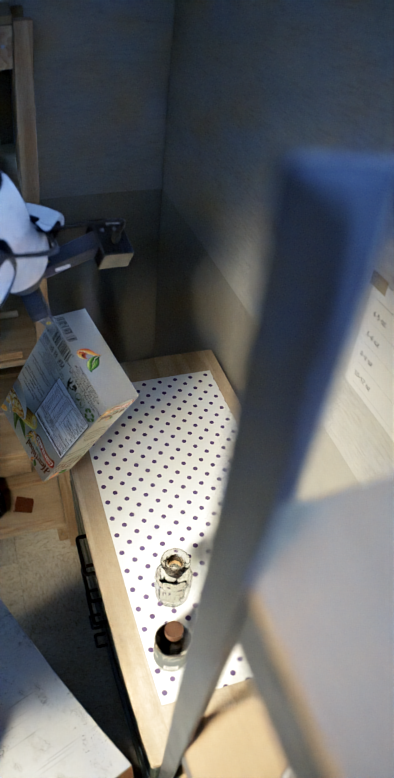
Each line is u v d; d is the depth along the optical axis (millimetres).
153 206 1813
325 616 180
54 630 1742
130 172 1697
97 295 1990
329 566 196
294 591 187
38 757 719
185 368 1436
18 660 838
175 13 1358
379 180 124
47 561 1940
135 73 1469
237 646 219
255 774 435
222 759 445
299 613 181
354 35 685
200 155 1382
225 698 827
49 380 926
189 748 451
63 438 950
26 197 1059
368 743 146
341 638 174
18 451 1593
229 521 191
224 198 1281
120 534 1049
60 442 961
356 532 208
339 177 120
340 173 120
